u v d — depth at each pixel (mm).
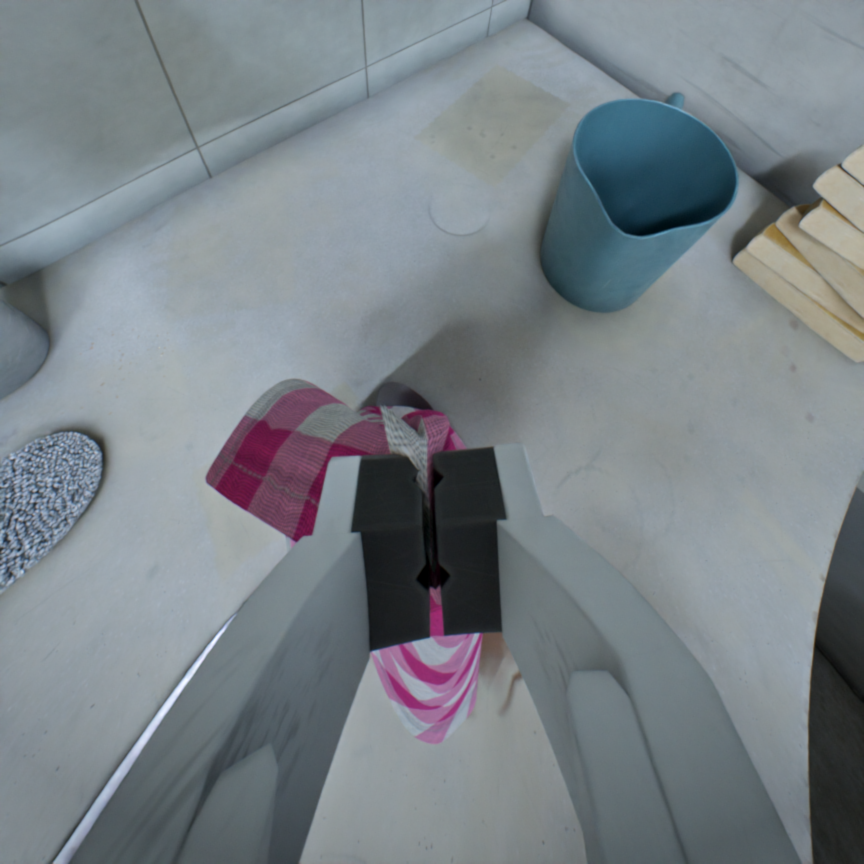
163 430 409
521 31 759
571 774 63
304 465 110
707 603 373
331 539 67
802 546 399
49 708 341
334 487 76
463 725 334
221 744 52
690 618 368
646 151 476
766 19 539
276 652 56
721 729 51
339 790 324
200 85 480
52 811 329
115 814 52
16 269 468
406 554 70
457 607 72
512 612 69
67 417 411
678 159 460
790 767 351
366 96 650
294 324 473
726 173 410
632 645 54
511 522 68
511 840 324
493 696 339
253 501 114
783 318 510
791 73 546
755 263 522
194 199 545
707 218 420
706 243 559
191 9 427
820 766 997
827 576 925
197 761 52
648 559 381
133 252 503
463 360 464
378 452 96
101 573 362
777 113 580
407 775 327
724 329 499
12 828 329
